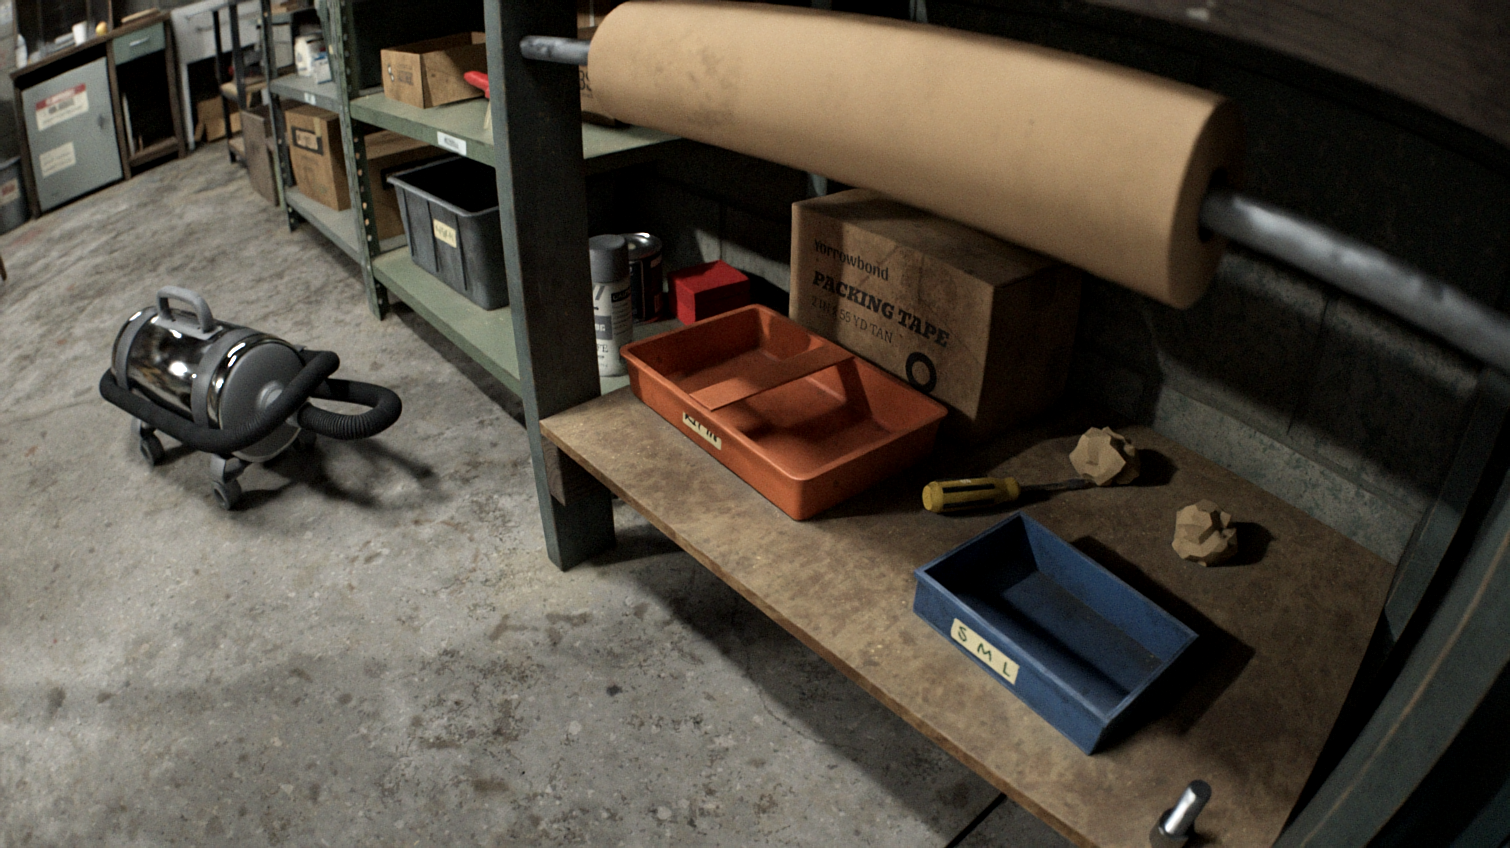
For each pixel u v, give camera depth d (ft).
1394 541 2.498
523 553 3.783
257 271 6.870
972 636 2.212
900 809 2.698
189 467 4.306
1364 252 0.960
